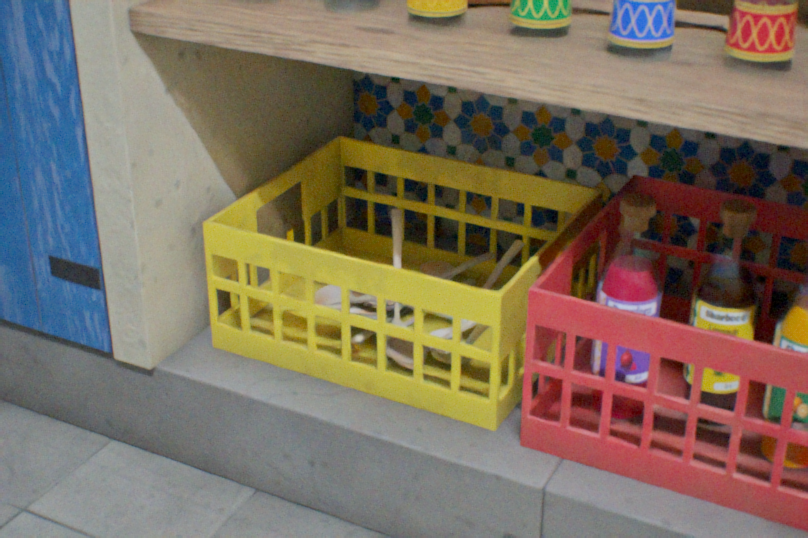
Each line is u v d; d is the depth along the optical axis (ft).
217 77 4.229
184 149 4.150
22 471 4.402
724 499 3.588
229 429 4.239
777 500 3.505
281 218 4.820
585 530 3.672
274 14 3.675
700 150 4.504
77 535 4.092
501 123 4.852
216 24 3.597
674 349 3.461
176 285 4.283
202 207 4.320
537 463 3.788
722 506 3.603
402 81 4.989
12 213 4.261
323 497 4.156
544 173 4.853
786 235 4.184
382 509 4.045
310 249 3.990
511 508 3.775
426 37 3.471
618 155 4.669
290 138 4.748
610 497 3.641
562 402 3.721
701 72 3.202
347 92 5.072
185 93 4.086
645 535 3.573
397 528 4.048
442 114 4.963
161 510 4.209
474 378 4.182
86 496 4.276
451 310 3.819
